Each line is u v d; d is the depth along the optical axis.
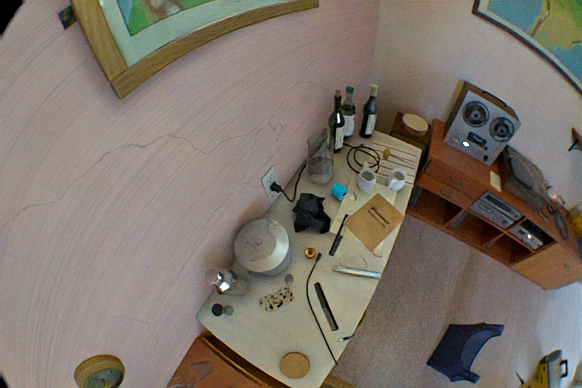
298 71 0.558
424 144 1.147
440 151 1.075
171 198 0.367
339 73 0.826
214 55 0.293
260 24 0.331
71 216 0.163
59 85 0.079
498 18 0.411
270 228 0.612
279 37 0.405
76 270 0.179
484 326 0.798
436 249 1.532
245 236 0.602
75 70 0.091
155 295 0.396
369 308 1.353
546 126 0.637
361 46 0.896
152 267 0.369
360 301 0.618
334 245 0.722
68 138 0.127
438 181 1.185
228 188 0.536
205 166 0.424
